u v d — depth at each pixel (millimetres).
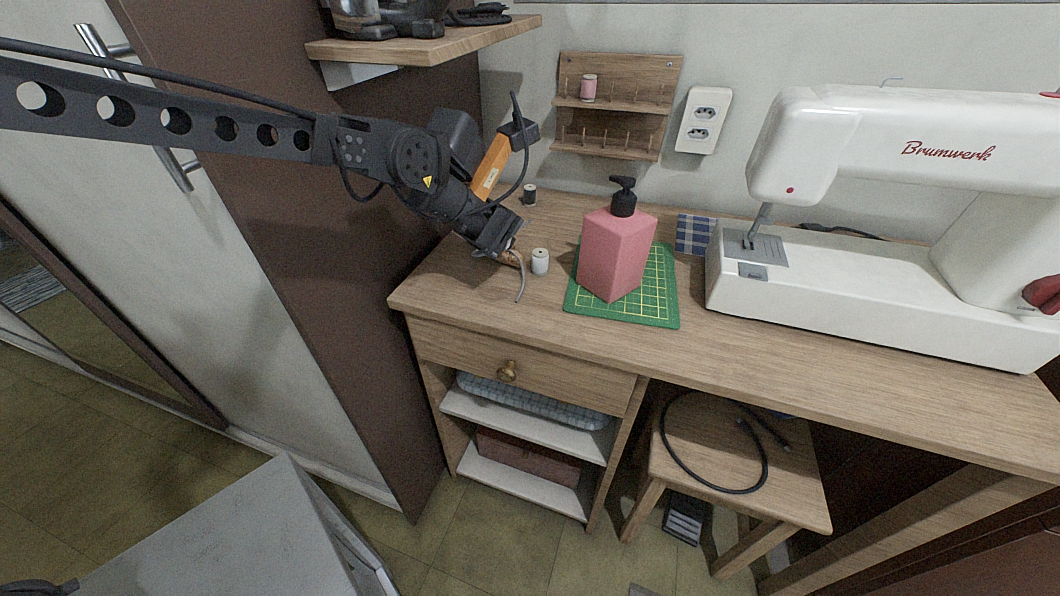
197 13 325
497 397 828
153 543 464
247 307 612
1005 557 528
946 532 539
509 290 627
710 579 946
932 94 404
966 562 563
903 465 702
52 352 1422
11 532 1054
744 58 643
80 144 480
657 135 752
